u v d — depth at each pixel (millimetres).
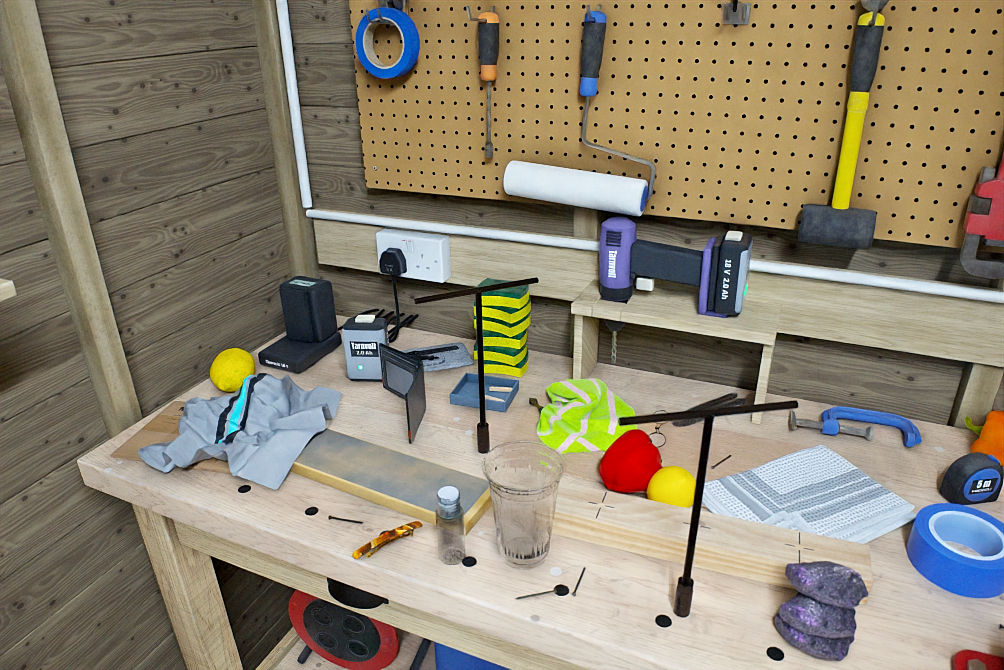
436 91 1204
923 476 975
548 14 1073
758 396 1089
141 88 1125
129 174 1133
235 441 1051
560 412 1102
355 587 945
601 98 1093
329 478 978
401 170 1298
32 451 1049
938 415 1138
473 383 1243
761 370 1070
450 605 812
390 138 1280
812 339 1177
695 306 1119
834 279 1050
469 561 849
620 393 1207
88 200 1072
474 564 844
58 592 1125
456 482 959
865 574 760
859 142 941
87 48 1025
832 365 1180
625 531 846
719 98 1022
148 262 1197
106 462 1045
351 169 1425
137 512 1124
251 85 1349
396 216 1426
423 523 914
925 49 889
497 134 1190
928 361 1111
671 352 1296
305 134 1437
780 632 727
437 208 1379
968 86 885
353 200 1455
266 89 1377
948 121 911
